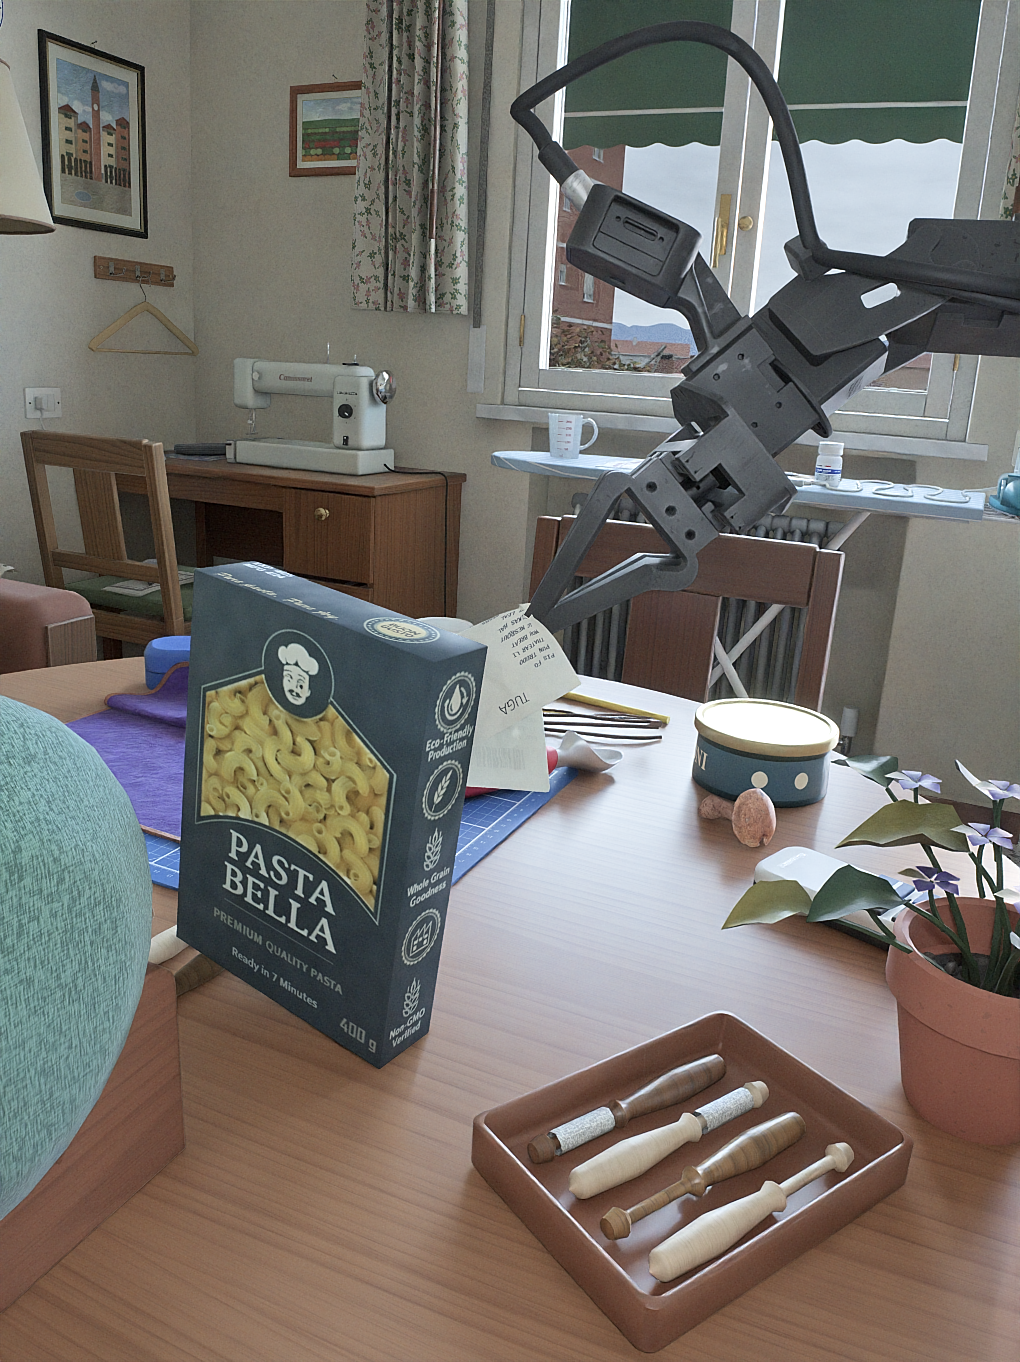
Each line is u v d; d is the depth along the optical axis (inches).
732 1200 14.93
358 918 17.05
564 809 28.64
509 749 17.93
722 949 22.00
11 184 81.16
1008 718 97.05
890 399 95.20
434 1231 14.28
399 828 16.12
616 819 28.19
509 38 101.07
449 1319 12.91
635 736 34.23
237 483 104.89
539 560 56.11
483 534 115.44
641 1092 16.50
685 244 15.07
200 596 17.67
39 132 100.43
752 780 29.42
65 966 10.89
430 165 102.06
